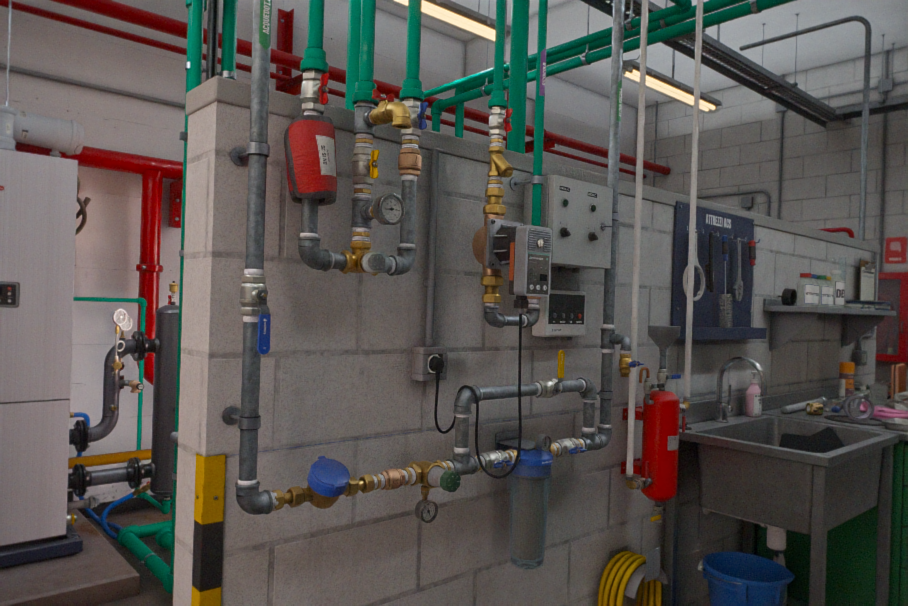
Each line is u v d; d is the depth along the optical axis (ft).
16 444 9.689
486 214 5.526
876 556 8.005
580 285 6.801
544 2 5.874
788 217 20.566
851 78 19.335
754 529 9.183
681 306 8.027
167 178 13.270
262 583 4.578
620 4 6.601
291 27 15.247
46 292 9.895
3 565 9.546
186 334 4.595
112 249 13.072
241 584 4.478
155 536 11.995
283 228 4.621
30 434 9.802
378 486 4.798
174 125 13.793
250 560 4.517
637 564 7.033
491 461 5.520
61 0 11.191
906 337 17.499
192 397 4.485
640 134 6.784
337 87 16.318
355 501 5.063
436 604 5.622
